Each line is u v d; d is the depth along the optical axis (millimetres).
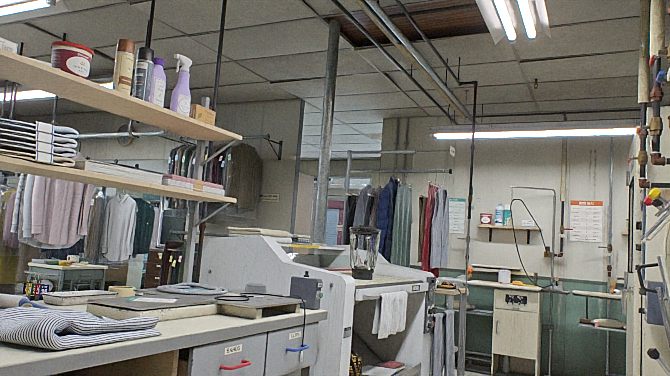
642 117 2748
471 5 3225
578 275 5427
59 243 4221
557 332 5446
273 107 6150
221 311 1899
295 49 4432
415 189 6300
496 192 5886
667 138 2738
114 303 1616
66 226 4268
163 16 3951
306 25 3959
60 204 4216
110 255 6022
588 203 5465
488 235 5866
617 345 5202
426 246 3728
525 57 4282
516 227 5602
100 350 1219
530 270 5632
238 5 3657
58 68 1783
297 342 2033
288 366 1977
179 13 3867
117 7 3915
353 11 3681
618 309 5236
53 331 1145
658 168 2738
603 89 4890
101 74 5499
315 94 5721
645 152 2719
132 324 1341
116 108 2066
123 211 6018
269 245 2516
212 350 1582
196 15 3877
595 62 4208
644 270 2716
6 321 1297
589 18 3497
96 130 7414
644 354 2665
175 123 2263
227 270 2600
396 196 4207
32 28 4465
